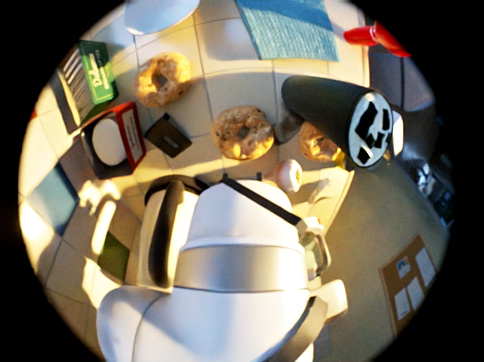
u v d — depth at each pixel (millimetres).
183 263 59
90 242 162
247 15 79
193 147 240
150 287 141
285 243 61
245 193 90
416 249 294
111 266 202
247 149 220
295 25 85
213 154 253
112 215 258
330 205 375
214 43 121
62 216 99
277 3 56
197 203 104
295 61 141
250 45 126
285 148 251
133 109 161
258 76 165
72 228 120
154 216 218
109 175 196
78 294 73
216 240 59
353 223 663
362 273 433
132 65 114
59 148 90
